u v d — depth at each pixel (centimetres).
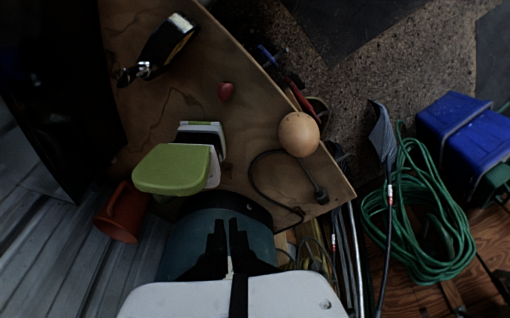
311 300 5.6
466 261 50.4
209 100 24.7
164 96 23.8
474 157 65.0
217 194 36.2
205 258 9.8
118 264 33.4
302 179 36.0
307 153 21.8
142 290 5.6
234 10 76.6
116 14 15.2
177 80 22.4
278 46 90.5
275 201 40.4
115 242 37.3
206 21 17.7
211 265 9.2
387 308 88.0
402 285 91.7
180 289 6.0
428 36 76.2
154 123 26.7
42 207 24.8
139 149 30.1
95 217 25.2
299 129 21.4
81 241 28.7
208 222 30.7
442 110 96.6
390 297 92.1
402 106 112.7
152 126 27.0
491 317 38.1
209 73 22.1
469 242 51.5
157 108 25.0
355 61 94.4
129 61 19.8
